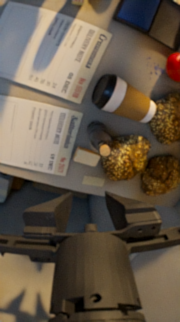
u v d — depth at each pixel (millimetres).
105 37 260
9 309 478
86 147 360
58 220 149
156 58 288
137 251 129
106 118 336
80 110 322
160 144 378
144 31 248
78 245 103
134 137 341
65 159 363
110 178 376
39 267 750
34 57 262
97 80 299
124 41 269
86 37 257
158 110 308
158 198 458
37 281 672
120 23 251
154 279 459
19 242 131
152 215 135
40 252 124
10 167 359
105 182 407
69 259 94
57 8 225
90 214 1269
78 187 405
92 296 69
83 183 400
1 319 414
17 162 353
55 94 299
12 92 288
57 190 1256
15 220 964
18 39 241
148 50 280
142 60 288
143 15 234
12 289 578
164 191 401
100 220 1057
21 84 284
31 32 239
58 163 366
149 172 389
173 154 395
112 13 240
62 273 86
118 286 74
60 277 84
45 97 302
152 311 388
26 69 270
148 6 225
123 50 277
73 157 362
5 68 262
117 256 97
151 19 238
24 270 699
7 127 315
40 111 310
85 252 96
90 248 99
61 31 246
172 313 317
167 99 309
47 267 768
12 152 341
